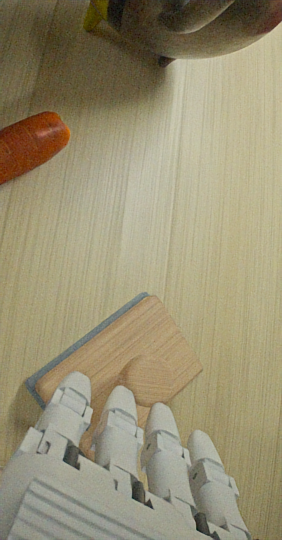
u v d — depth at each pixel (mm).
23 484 81
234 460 288
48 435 115
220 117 323
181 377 254
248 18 205
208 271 299
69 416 133
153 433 164
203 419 282
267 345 312
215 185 311
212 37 215
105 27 292
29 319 245
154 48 238
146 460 152
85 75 280
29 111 260
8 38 260
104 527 73
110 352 238
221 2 157
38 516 67
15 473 87
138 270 277
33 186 255
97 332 251
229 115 327
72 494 78
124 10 211
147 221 284
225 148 320
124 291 271
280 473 303
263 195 329
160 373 218
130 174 284
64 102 271
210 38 216
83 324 257
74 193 266
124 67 293
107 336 239
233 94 332
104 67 287
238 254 311
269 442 302
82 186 268
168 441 159
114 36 294
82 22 285
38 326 246
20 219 250
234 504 138
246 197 322
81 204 267
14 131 228
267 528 293
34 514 67
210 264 300
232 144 324
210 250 302
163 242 287
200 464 159
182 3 195
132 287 273
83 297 259
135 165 286
